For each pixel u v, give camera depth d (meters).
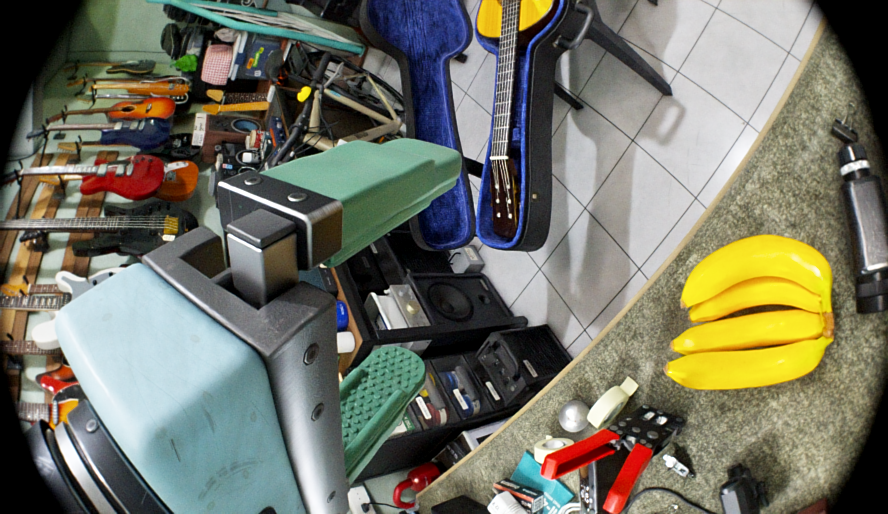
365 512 1.188
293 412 0.074
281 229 0.071
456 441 1.261
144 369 0.051
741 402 0.345
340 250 0.087
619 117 1.285
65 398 0.671
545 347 1.430
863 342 0.228
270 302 0.072
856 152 0.204
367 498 1.239
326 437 0.091
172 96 2.214
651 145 1.196
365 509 1.181
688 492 0.380
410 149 0.134
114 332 0.055
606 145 1.336
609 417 0.461
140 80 2.212
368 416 0.162
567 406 0.499
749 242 0.306
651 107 1.181
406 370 0.188
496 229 1.013
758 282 0.314
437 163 0.127
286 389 0.070
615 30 1.253
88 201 1.446
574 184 1.454
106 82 2.212
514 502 0.546
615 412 0.462
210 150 2.030
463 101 1.943
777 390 0.311
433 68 1.021
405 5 0.972
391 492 1.332
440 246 1.010
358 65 2.525
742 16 0.846
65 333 0.051
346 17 1.484
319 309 0.073
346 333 1.186
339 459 0.103
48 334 0.742
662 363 0.432
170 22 2.582
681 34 1.045
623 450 0.446
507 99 0.916
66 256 1.194
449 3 1.046
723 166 0.998
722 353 0.320
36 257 1.074
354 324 1.188
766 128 0.322
